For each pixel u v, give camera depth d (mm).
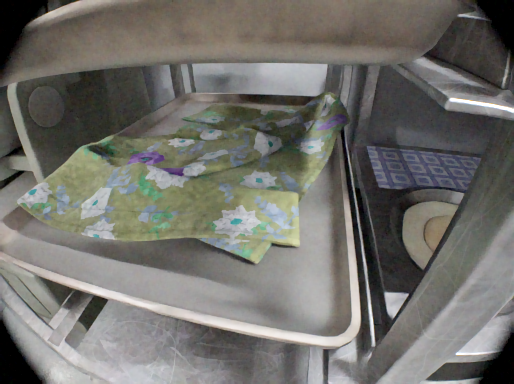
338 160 354
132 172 313
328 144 412
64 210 304
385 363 132
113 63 89
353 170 898
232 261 241
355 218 266
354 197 288
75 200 322
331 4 60
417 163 737
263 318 195
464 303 79
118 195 300
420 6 55
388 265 444
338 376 159
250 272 231
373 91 732
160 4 65
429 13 57
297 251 249
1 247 250
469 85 61
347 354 171
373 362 152
